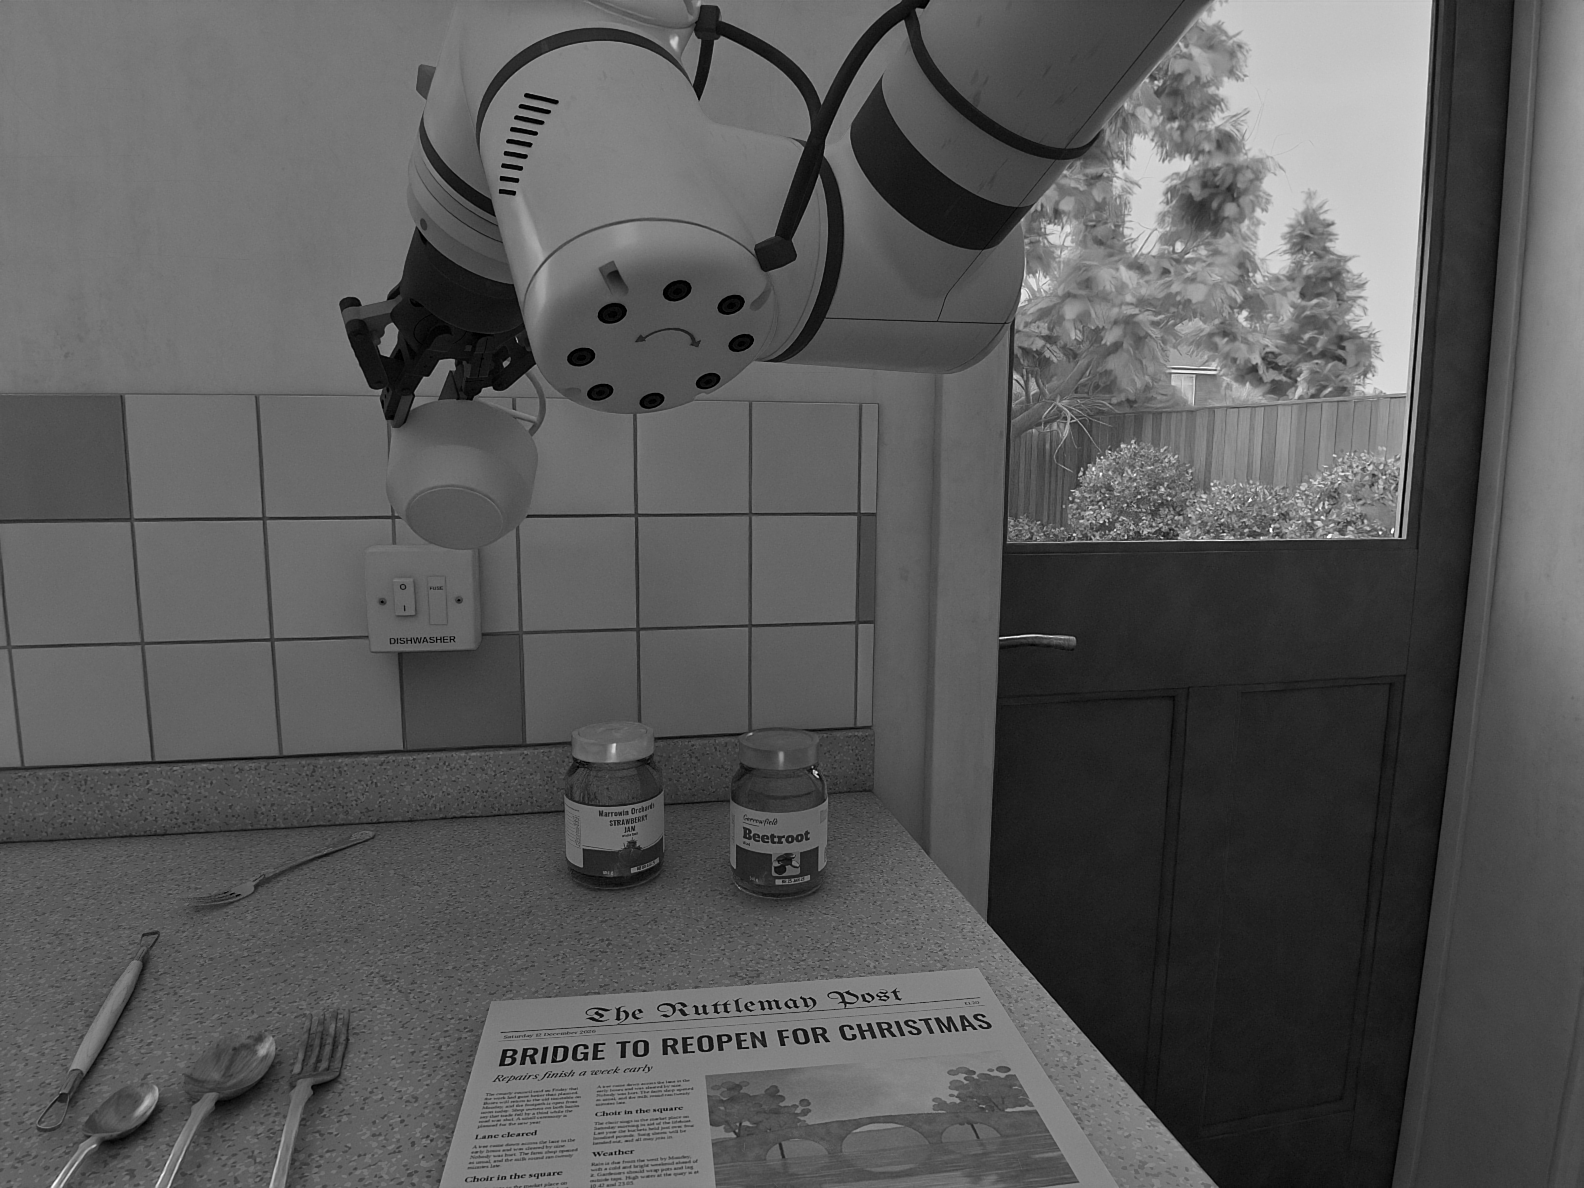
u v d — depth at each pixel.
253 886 0.698
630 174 0.352
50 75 0.714
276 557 0.791
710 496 0.861
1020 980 0.590
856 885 0.722
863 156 0.404
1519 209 1.242
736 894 0.705
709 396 0.856
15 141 0.715
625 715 0.872
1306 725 1.333
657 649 0.870
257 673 0.800
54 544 0.754
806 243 0.398
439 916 0.665
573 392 0.392
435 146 0.457
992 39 0.345
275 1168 0.408
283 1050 0.509
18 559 0.749
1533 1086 1.254
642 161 0.356
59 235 0.731
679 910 0.679
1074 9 0.327
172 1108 0.459
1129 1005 1.335
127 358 0.754
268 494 0.783
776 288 0.395
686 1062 0.493
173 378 0.763
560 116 0.365
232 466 0.775
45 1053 0.497
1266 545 1.269
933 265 0.422
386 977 0.585
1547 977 1.237
